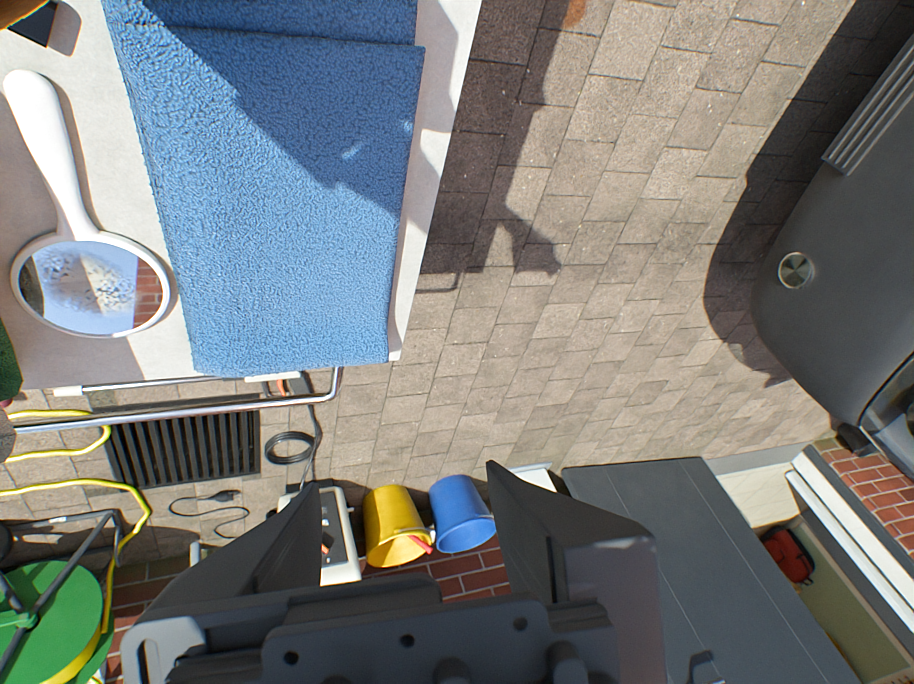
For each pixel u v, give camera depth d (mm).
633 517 2758
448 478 2550
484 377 2104
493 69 1272
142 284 493
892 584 3486
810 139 1727
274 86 399
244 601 111
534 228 1652
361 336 592
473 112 1333
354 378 1888
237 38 369
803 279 1378
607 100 1418
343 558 2036
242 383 1747
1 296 473
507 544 171
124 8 343
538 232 1668
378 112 434
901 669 4287
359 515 2575
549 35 1255
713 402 2840
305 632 98
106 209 447
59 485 1805
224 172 432
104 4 351
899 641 4272
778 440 3502
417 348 1876
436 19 420
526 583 152
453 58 444
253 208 463
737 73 1476
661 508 2867
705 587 2602
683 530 2811
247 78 389
